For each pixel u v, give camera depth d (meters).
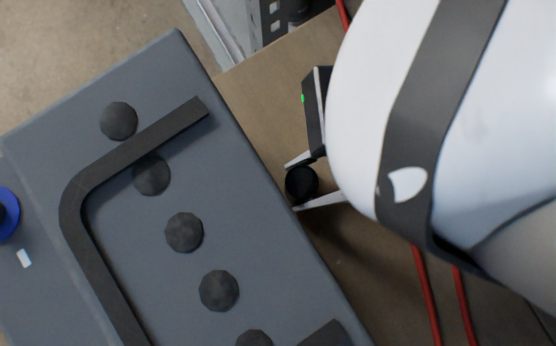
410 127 0.186
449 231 0.194
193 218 0.386
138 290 0.380
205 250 0.384
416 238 0.190
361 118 0.213
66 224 0.381
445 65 0.182
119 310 0.372
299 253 0.383
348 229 0.577
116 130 0.396
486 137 0.167
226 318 0.377
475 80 0.175
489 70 0.172
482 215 0.180
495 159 0.166
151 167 0.392
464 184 0.175
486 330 0.561
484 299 0.566
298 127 0.593
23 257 0.405
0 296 0.401
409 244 0.574
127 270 0.382
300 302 0.378
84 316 0.399
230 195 0.390
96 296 0.379
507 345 0.559
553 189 0.160
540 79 0.158
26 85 1.542
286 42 0.608
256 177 0.392
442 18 0.187
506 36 0.171
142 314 0.378
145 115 0.399
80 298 0.401
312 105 0.368
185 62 0.404
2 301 0.401
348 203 0.581
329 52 0.606
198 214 0.388
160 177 0.390
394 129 0.190
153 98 0.400
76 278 0.382
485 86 0.172
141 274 0.382
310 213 0.579
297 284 0.380
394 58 0.209
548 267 0.169
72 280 0.403
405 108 0.188
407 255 0.572
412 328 0.561
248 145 0.396
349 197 0.214
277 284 0.380
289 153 0.589
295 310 0.378
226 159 0.394
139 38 1.562
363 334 0.376
